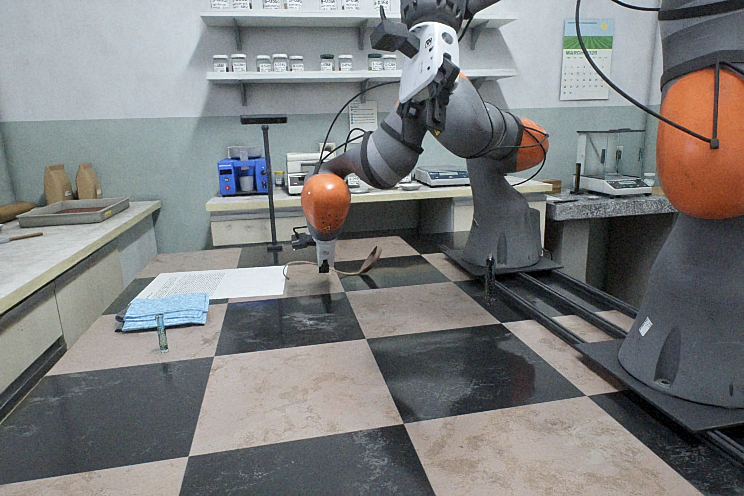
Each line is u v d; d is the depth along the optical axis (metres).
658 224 2.505
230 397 0.850
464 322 1.139
